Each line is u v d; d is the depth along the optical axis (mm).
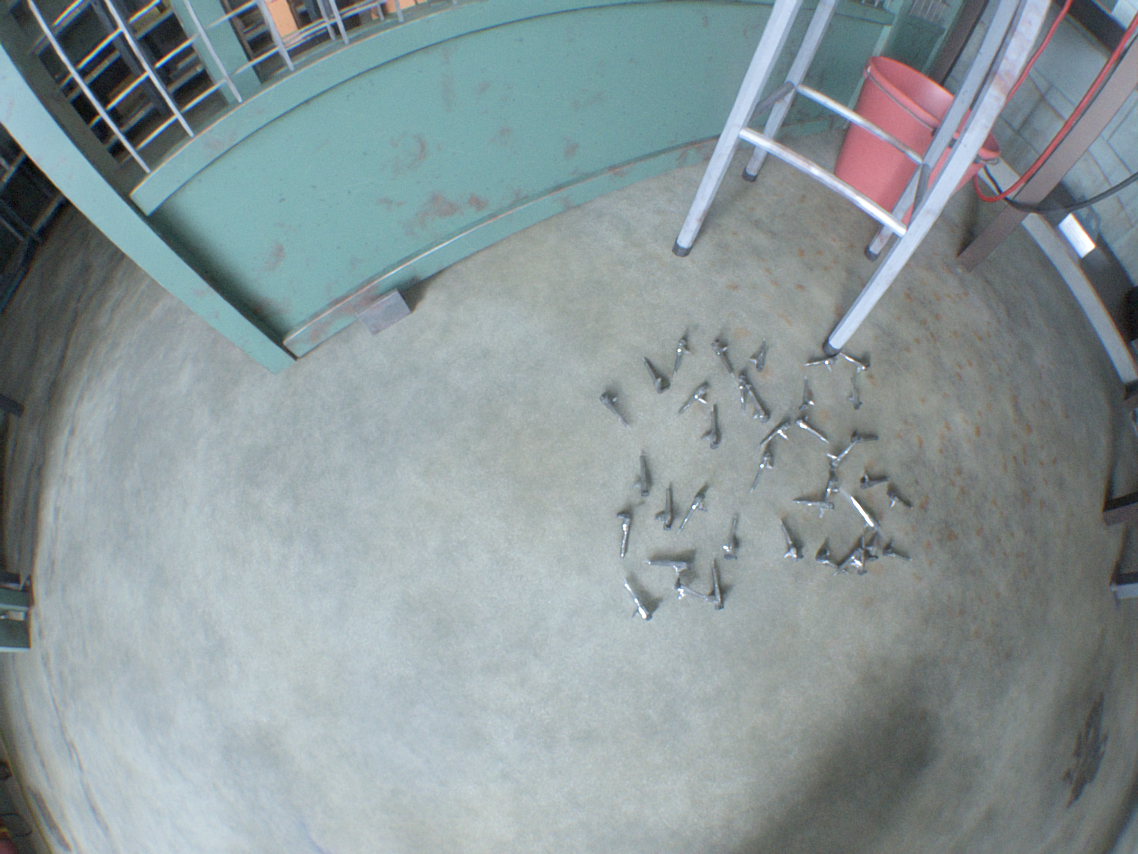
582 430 452
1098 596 349
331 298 438
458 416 458
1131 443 442
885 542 409
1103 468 426
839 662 370
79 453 444
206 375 483
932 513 417
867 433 451
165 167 177
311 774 326
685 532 418
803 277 522
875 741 335
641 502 428
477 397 465
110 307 555
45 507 405
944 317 512
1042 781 254
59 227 811
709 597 388
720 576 404
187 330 512
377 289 459
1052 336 519
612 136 460
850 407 461
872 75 391
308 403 465
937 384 473
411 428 454
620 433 451
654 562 404
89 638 340
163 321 524
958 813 276
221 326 338
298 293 398
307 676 365
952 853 249
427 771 339
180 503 422
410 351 484
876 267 536
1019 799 255
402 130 313
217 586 391
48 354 535
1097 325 533
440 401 464
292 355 449
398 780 333
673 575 405
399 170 352
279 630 380
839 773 326
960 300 526
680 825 319
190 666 354
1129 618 316
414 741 349
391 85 265
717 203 564
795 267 527
